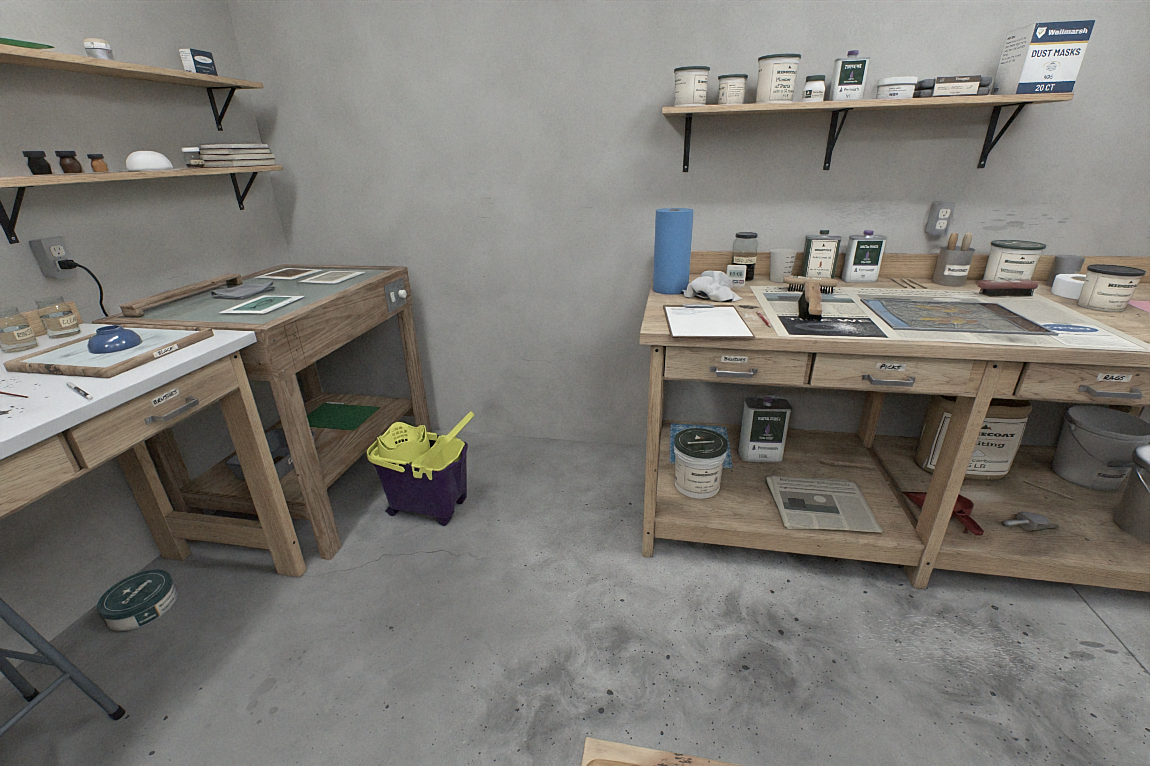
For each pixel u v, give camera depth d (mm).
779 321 1528
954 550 1623
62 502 1592
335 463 2015
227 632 1595
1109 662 1445
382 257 2381
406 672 1460
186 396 1316
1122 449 1787
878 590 1692
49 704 1397
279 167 2150
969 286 1849
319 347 1734
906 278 1974
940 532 1595
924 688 1387
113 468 1733
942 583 1713
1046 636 1524
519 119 2033
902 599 1657
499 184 2149
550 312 2340
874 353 1372
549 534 1969
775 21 1759
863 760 1229
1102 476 1849
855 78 1697
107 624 1607
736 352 1467
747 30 1783
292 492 1848
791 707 1348
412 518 2071
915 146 1831
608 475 2314
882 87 1655
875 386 1433
